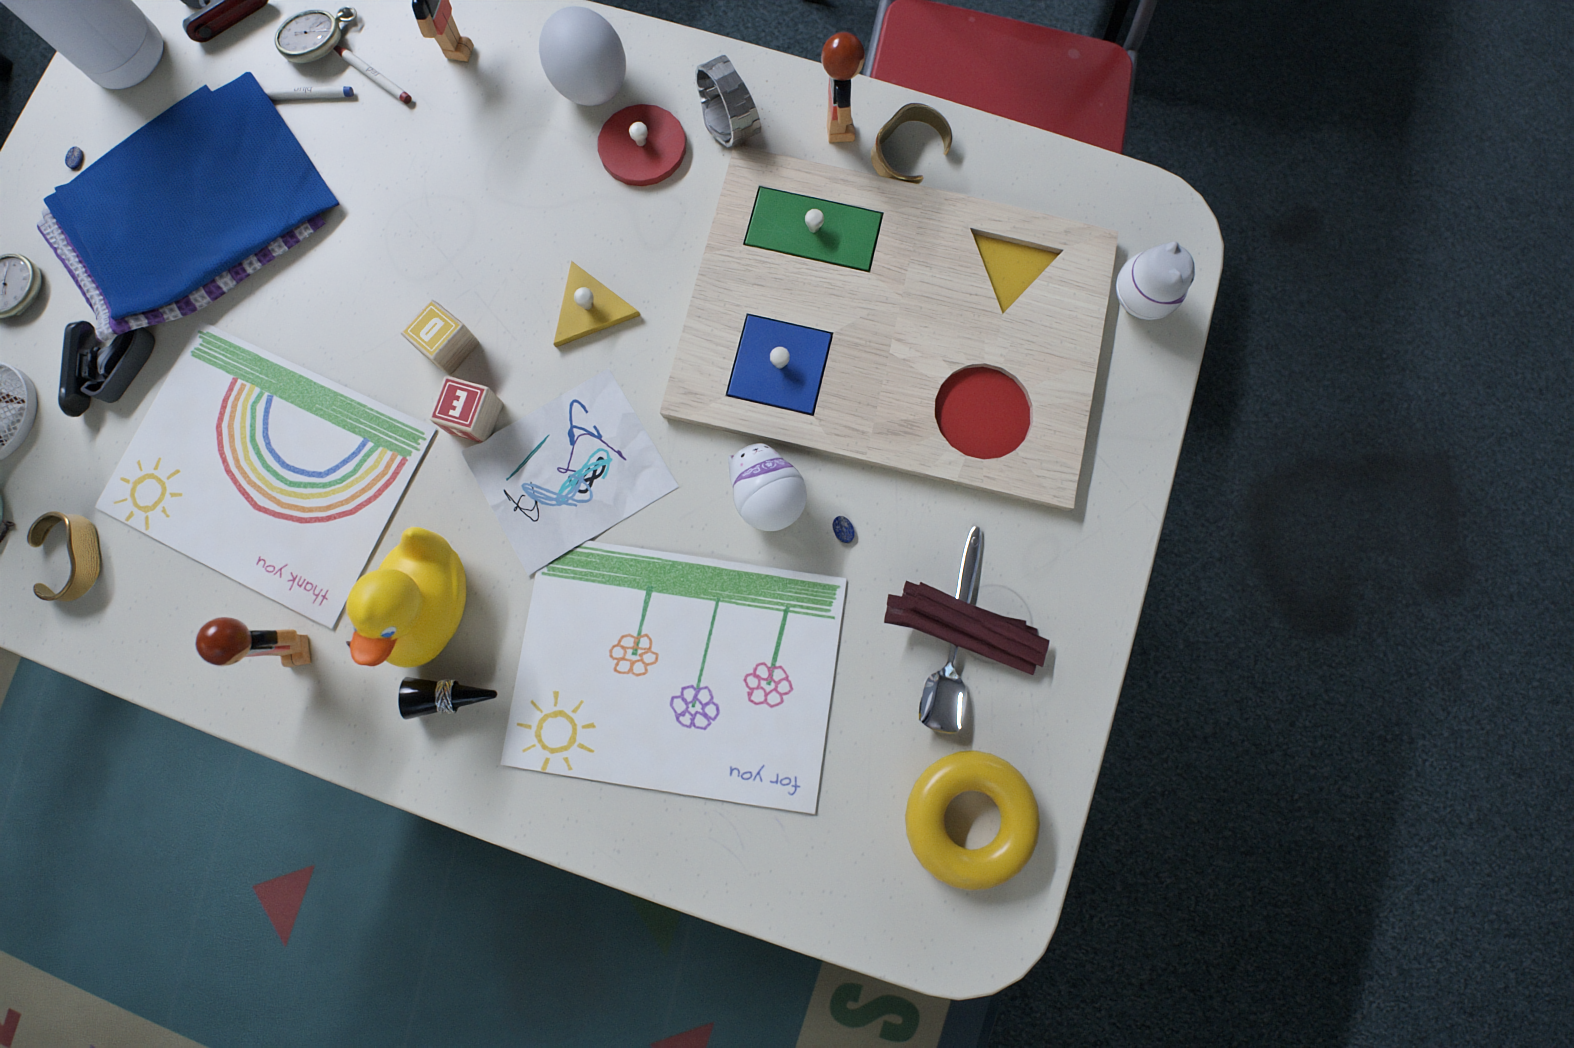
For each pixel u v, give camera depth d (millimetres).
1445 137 1215
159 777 1043
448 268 605
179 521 571
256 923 1015
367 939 1013
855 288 591
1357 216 1190
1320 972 1015
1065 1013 1008
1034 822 519
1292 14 1249
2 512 570
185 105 619
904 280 592
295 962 1007
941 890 535
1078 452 572
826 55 535
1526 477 1125
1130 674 1078
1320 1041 1001
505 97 629
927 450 571
